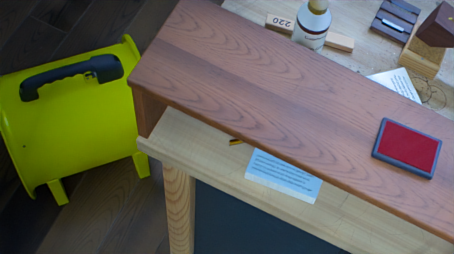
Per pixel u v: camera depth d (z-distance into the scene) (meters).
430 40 1.165
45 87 1.574
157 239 1.909
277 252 1.447
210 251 1.651
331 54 1.200
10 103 1.540
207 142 1.087
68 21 2.084
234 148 1.094
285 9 1.212
